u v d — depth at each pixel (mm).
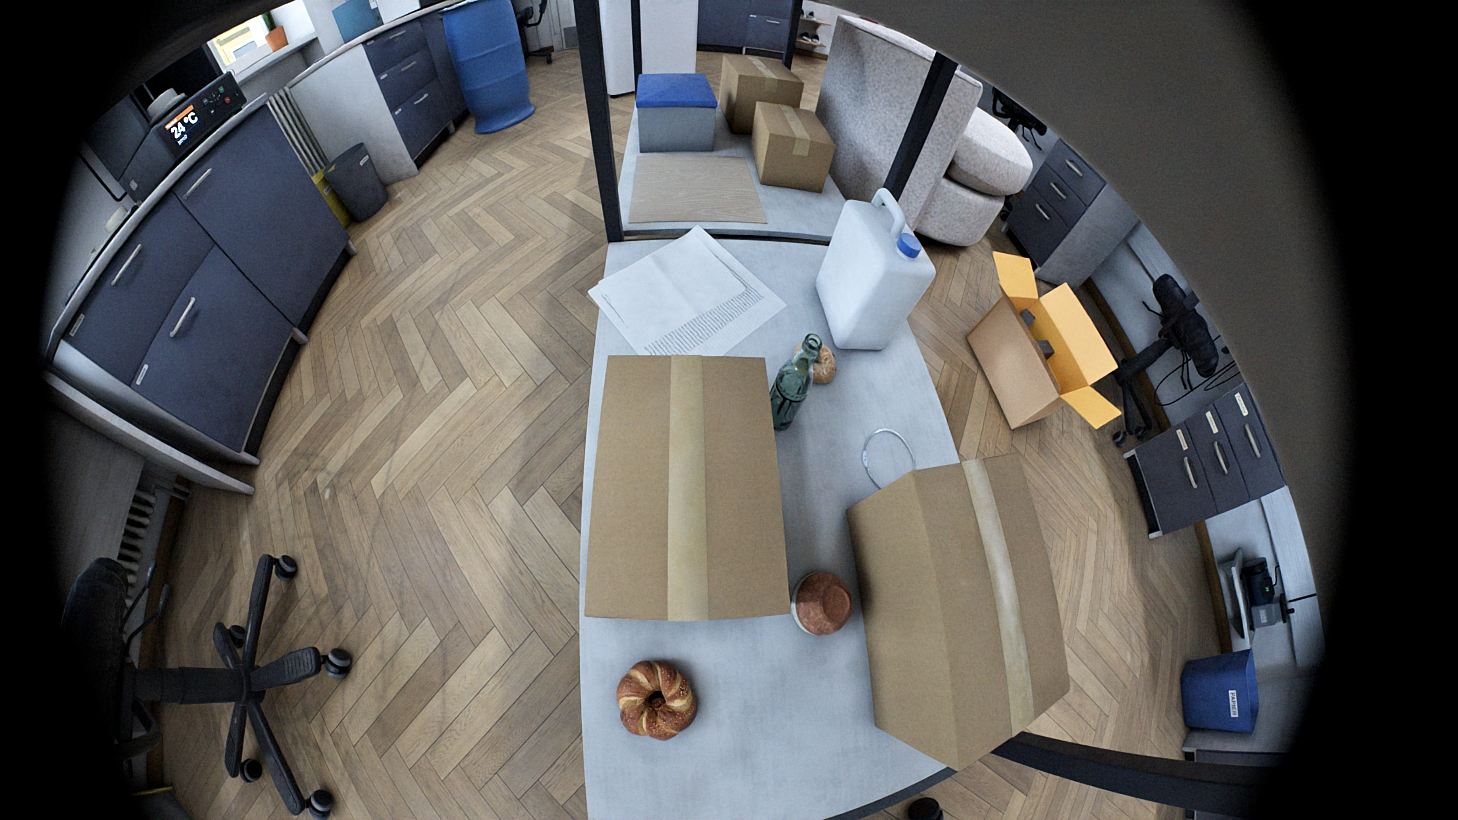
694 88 948
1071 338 767
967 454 814
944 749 236
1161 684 415
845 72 929
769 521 397
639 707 363
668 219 829
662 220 826
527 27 2258
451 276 1013
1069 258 1154
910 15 88
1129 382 867
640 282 721
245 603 441
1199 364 484
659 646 427
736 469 423
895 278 495
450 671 523
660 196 880
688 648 429
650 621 442
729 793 338
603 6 1317
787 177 921
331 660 427
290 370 807
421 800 379
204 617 359
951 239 1127
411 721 455
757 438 443
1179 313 506
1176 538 664
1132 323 1110
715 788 341
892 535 391
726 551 379
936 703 267
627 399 458
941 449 584
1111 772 140
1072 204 959
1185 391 783
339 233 965
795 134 820
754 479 419
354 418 751
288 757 309
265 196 553
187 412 353
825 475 552
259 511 570
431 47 1202
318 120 906
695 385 473
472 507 685
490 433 768
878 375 651
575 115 1677
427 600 580
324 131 970
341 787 331
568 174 1316
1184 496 528
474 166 1402
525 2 2227
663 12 1480
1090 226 959
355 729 409
